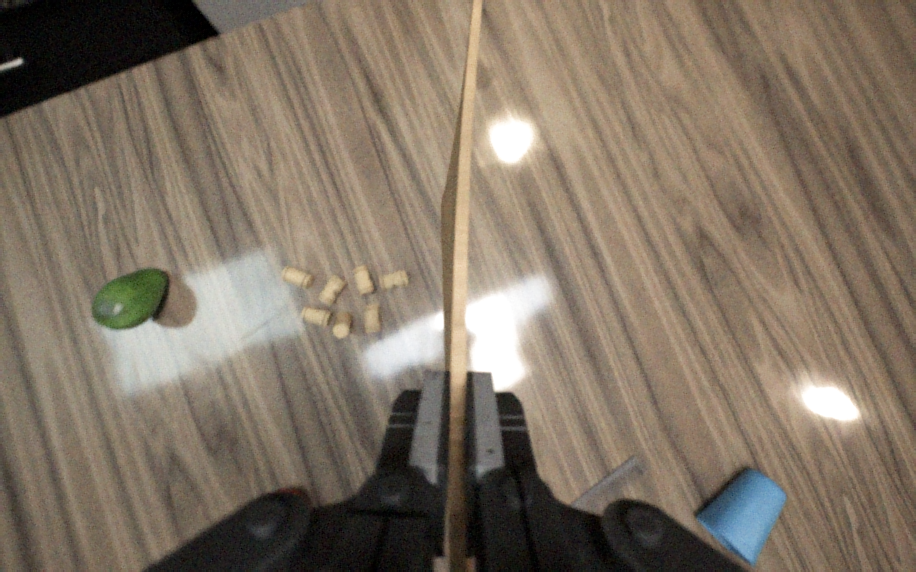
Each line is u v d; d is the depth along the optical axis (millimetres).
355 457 573
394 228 606
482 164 616
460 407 105
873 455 578
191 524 563
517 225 607
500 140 620
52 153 614
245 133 619
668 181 616
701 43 638
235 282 596
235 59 631
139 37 716
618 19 641
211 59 630
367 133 620
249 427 576
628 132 623
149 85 625
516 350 589
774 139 623
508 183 614
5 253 598
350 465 572
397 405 98
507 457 82
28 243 600
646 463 574
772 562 562
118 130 618
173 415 577
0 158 613
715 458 576
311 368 585
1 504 564
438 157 617
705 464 575
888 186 617
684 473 573
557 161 618
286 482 569
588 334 592
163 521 563
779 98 630
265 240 603
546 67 632
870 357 591
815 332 594
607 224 608
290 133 619
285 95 625
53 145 615
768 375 588
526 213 609
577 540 65
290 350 587
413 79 629
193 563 55
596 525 68
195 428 575
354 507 64
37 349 585
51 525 561
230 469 570
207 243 602
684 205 612
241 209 607
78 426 575
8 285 594
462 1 643
